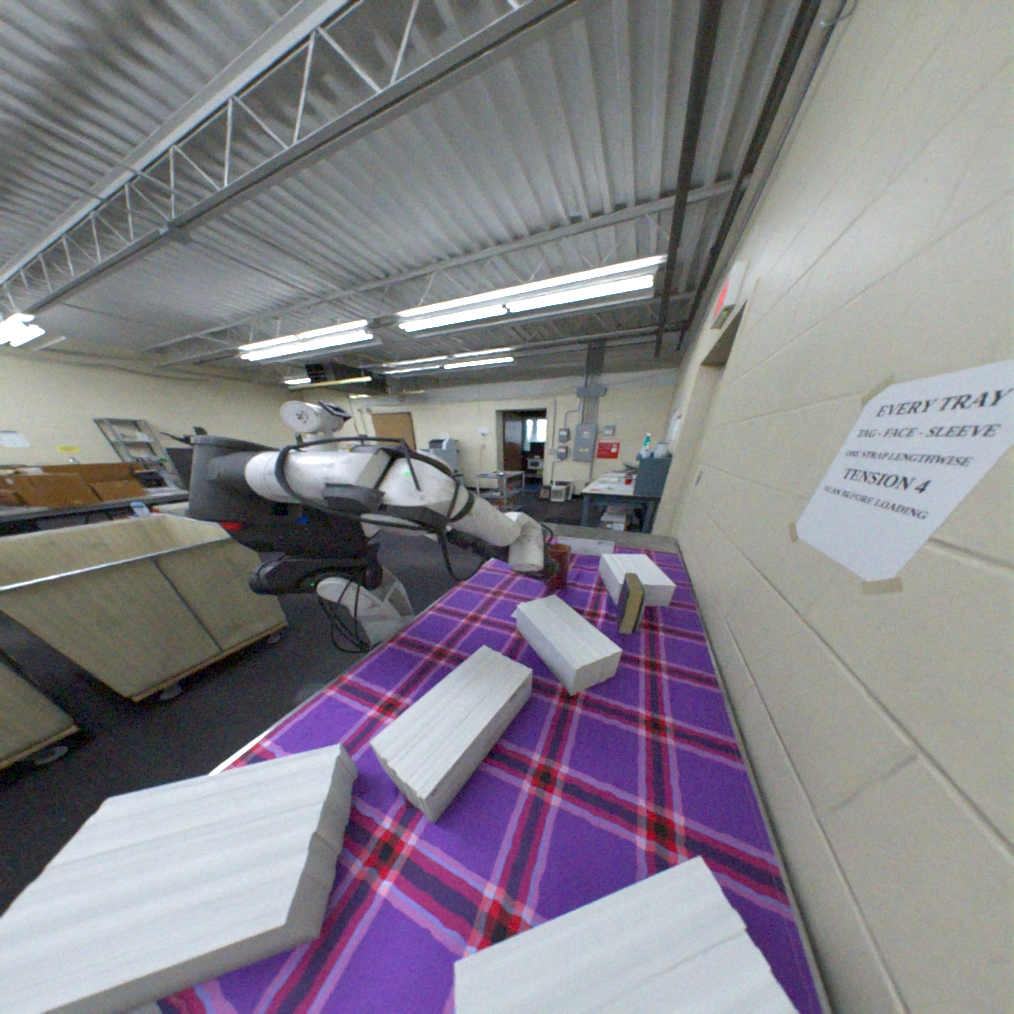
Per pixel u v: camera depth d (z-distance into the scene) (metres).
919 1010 0.200
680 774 0.415
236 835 0.290
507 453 6.293
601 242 2.267
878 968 0.229
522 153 1.572
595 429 4.887
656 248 2.302
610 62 1.195
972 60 0.331
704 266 2.523
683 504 1.441
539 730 0.478
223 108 1.315
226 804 0.314
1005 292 0.246
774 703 0.426
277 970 0.260
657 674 0.595
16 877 0.729
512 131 1.461
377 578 0.766
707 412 2.065
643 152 1.565
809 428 0.495
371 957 0.267
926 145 0.372
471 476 6.441
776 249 0.896
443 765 0.353
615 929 0.234
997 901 0.177
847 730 0.300
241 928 0.234
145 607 1.062
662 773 0.416
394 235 2.195
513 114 1.385
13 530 3.065
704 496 1.100
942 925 0.198
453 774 0.363
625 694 0.547
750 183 1.635
